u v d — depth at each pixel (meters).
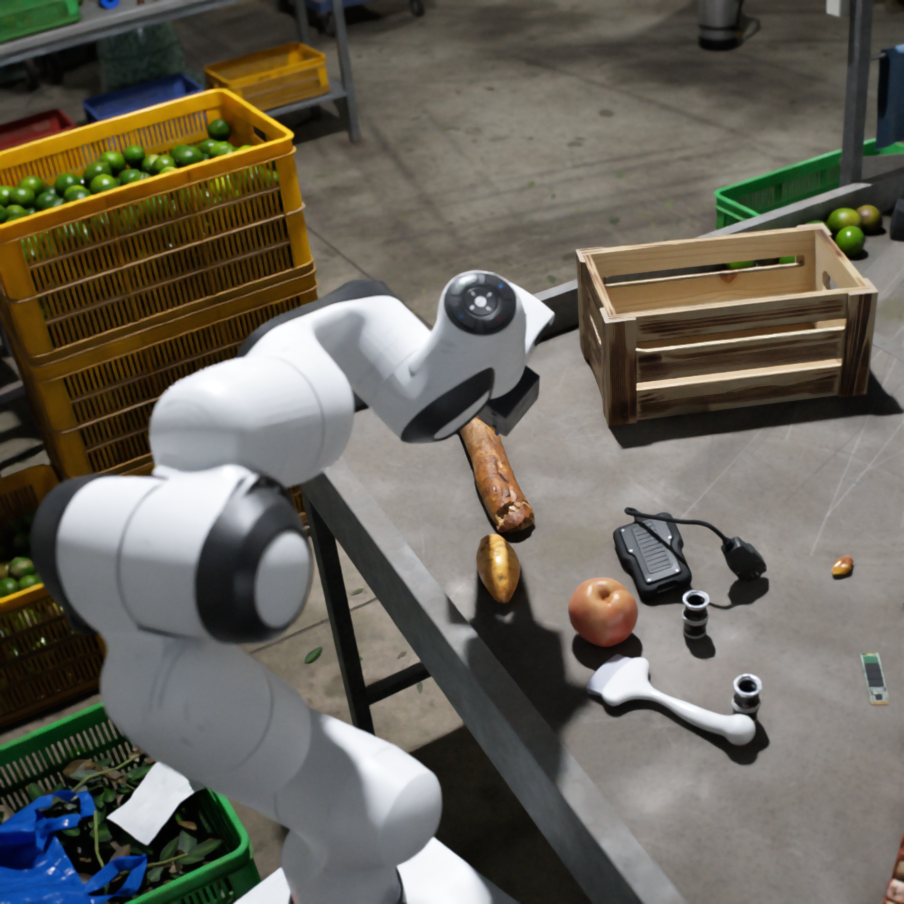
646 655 1.406
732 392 1.778
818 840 1.171
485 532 1.617
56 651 2.331
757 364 1.752
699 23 5.331
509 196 4.203
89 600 0.854
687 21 5.759
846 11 2.067
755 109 4.706
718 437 1.741
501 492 1.619
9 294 2.165
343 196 4.341
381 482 1.729
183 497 0.838
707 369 1.750
